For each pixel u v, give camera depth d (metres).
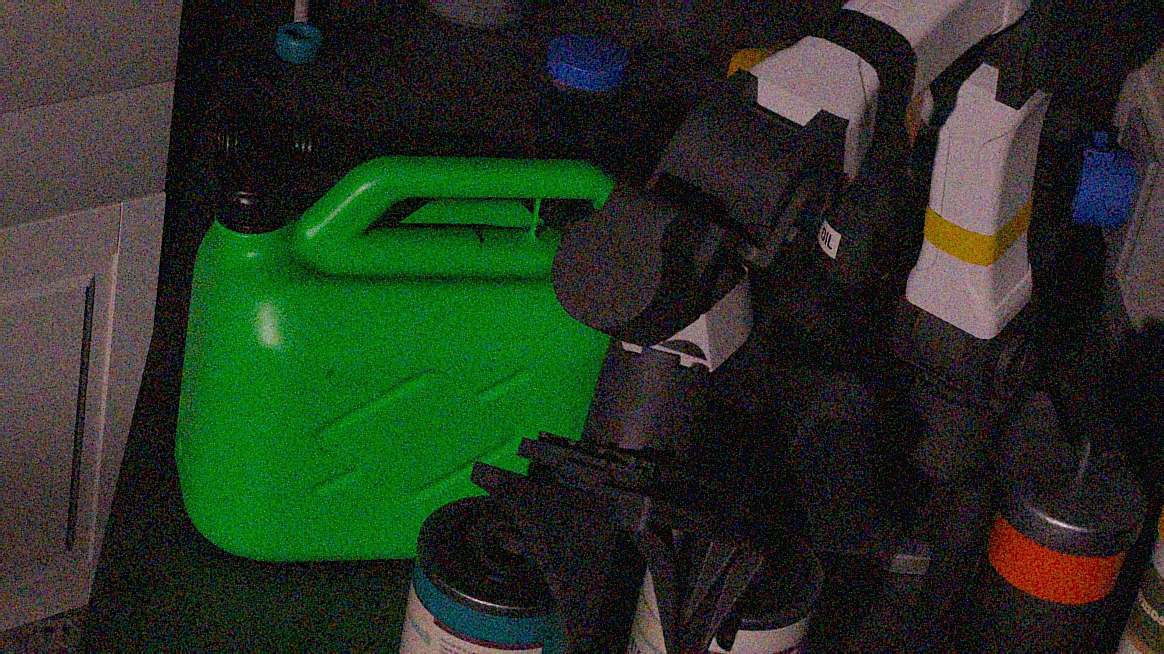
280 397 1.542
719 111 1.352
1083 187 1.845
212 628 1.566
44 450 2.781
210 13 3.213
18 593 2.868
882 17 1.398
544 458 1.340
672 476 1.326
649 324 1.288
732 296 1.347
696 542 1.340
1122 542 1.253
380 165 1.550
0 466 2.755
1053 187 1.889
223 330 1.538
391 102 2.122
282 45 2.142
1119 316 1.986
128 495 1.656
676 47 2.282
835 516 1.733
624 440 1.333
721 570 1.341
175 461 1.692
